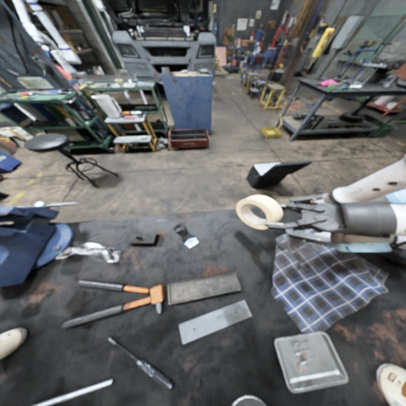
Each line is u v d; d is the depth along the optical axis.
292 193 1.634
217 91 4.221
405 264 0.384
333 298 0.346
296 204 0.264
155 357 0.281
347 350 0.291
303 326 0.312
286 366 0.273
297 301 0.341
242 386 0.260
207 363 0.277
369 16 3.449
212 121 2.862
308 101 3.744
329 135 2.548
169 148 2.142
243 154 2.127
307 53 5.371
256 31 6.774
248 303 0.338
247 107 3.397
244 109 3.310
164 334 0.302
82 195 1.572
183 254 0.409
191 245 0.423
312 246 0.429
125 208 1.467
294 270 0.384
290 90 4.397
